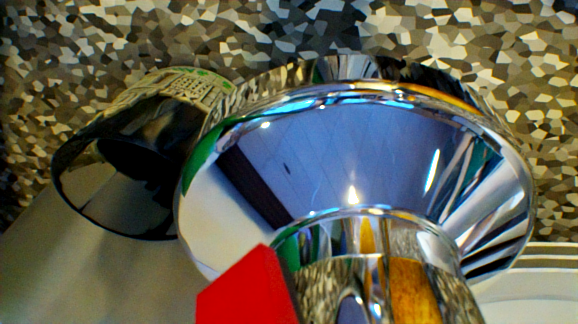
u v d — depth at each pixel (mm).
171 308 223
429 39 209
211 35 226
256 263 66
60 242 227
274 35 221
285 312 57
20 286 208
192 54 233
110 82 250
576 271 219
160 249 236
